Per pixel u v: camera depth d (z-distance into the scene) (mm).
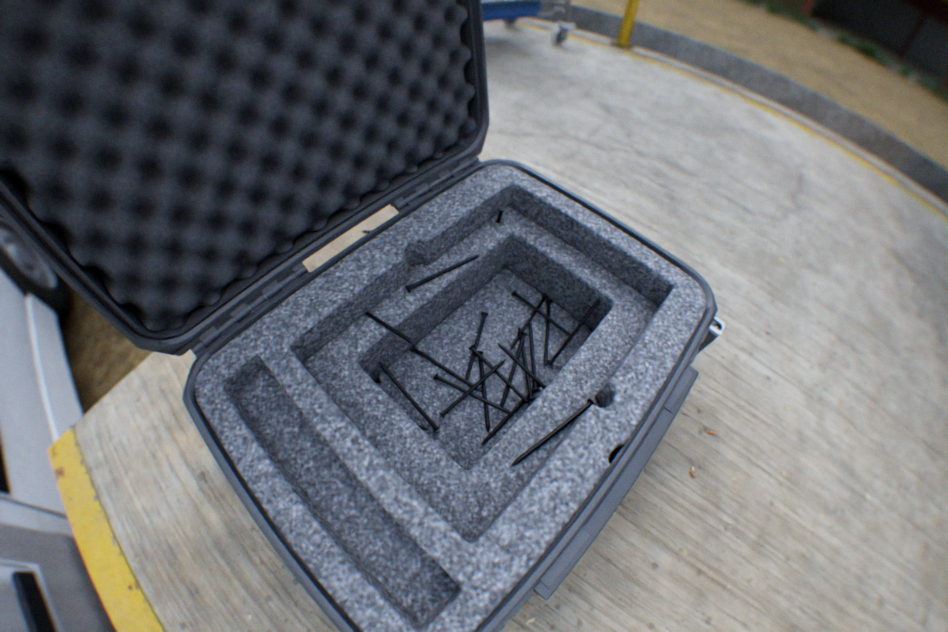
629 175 704
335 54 290
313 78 290
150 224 255
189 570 329
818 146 856
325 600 218
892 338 465
